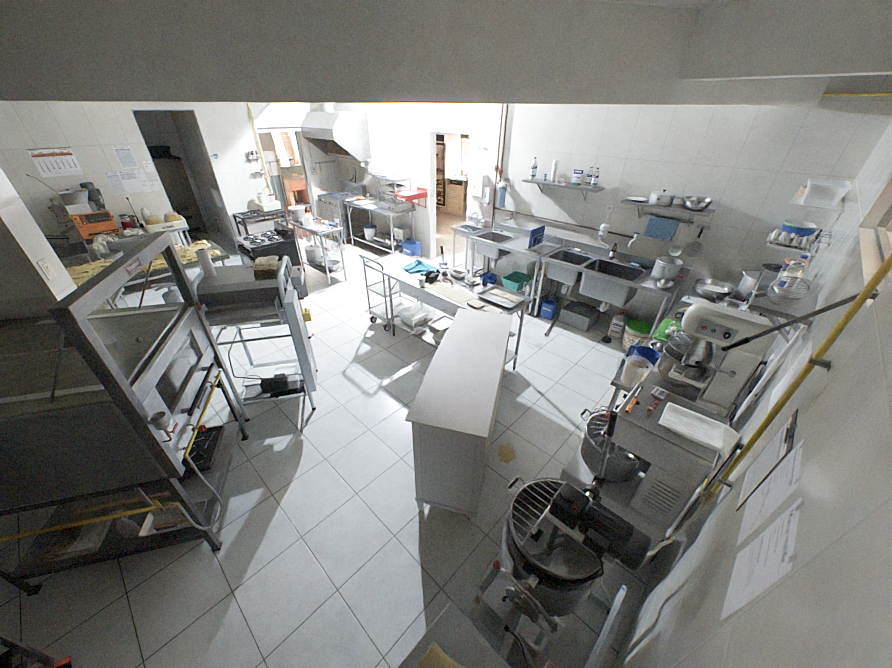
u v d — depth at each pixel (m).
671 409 1.874
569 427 3.196
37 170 4.634
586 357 4.090
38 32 1.569
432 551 2.301
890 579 0.446
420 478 2.296
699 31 2.220
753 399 1.936
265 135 7.415
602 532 1.298
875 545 0.501
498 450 2.979
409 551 2.301
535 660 1.754
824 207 2.543
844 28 1.851
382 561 2.250
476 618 1.931
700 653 0.876
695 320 2.013
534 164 4.430
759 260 3.398
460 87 2.086
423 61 1.974
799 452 0.944
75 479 1.718
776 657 0.582
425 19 1.877
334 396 3.528
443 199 9.339
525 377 3.785
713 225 3.536
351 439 3.073
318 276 6.015
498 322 2.859
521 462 2.880
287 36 1.779
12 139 4.395
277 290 2.676
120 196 5.301
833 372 1.017
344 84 1.942
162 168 6.968
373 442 3.047
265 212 6.489
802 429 1.014
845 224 2.123
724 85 2.478
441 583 2.147
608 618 1.732
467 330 2.756
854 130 2.704
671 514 1.894
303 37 1.796
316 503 2.577
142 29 1.642
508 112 4.532
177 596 2.086
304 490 2.664
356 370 3.877
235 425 2.939
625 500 2.103
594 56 2.174
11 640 1.569
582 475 2.245
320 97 1.946
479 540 2.361
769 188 3.153
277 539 2.362
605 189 4.097
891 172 1.668
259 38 1.757
